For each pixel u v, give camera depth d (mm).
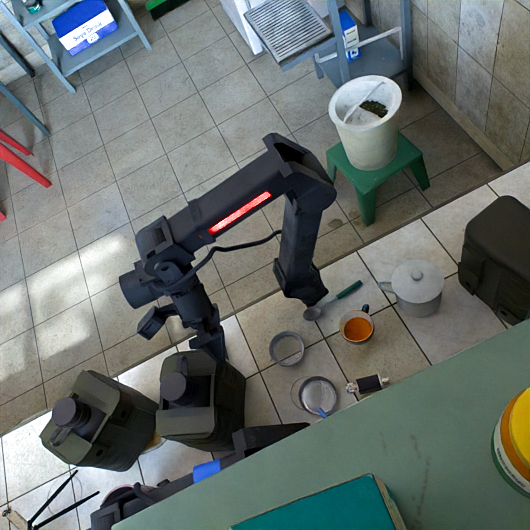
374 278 1039
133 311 2228
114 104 2918
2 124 3169
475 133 2038
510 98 1674
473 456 415
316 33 1919
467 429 424
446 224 1042
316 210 758
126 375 1119
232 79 2703
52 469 1073
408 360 945
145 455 1022
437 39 1927
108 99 2956
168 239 728
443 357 928
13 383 2254
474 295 961
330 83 2469
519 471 328
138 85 2928
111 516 625
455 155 2075
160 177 2547
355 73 2257
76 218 2600
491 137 1919
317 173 732
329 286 1061
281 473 454
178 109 2731
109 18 2933
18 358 2309
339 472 440
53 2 2709
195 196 2418
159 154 2623
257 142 2448
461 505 402
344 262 1075
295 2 2037
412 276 893
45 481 1066
